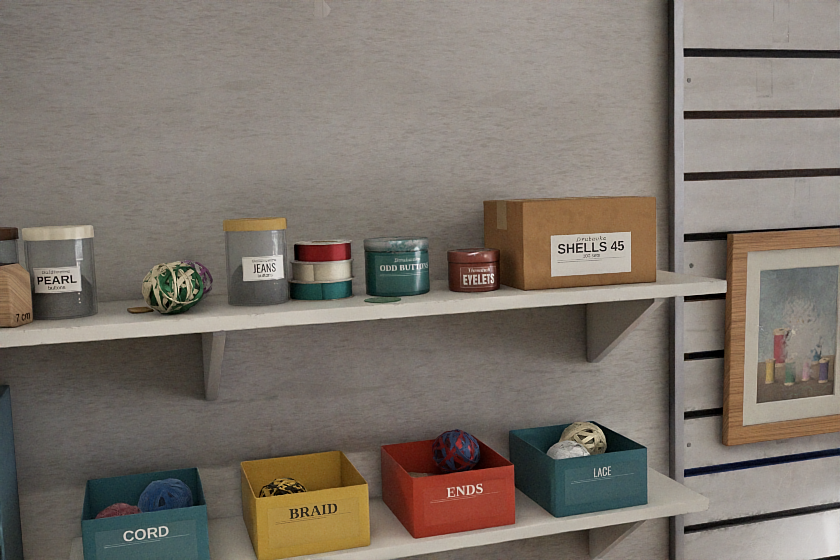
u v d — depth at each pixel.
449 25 1.403
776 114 1.586
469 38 1.415
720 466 1.620
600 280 1.290
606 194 1.508
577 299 1.243
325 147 1.365
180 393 1.336
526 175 1.464
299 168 1.356
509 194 1.458
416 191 1.412
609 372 1.541
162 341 1.322
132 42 1.272
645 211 1.298
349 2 1.355
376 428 1.429
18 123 1.239
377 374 1.421
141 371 1.317
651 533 1.594
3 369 1.263
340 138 1.370
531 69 1.449
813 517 1.672
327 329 1.391
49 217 1.262
